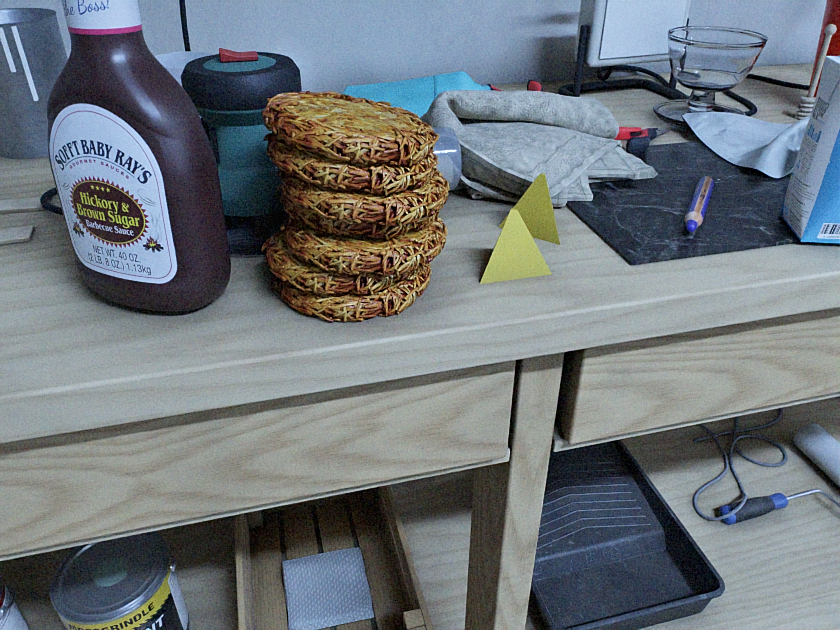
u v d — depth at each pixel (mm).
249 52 517
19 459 443
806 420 1385
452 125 636
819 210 535
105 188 419
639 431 606
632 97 930
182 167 410
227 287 499
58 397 403
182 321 461
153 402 422
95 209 430
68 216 450
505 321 462
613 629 972
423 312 471
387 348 447
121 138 401
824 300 532
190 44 861
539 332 473
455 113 670
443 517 1175
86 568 908
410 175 428
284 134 406
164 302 452
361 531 1135
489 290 496
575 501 1152
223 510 514
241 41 874
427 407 511
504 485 611
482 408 527
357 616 1003
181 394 425
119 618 851
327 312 455
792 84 969
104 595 874
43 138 722
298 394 448
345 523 1149
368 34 910
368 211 414
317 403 482
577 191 632
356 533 1133
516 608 710
